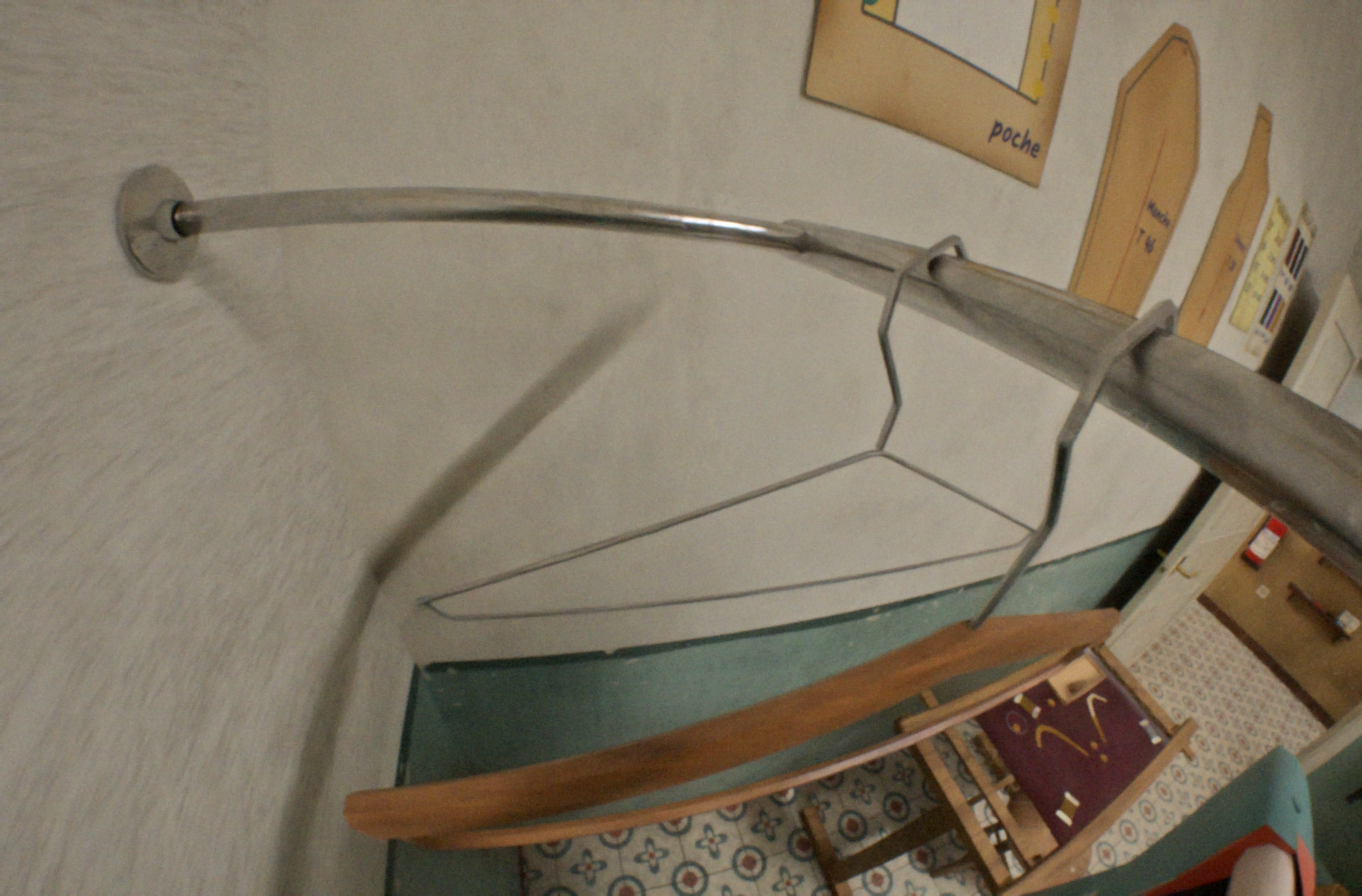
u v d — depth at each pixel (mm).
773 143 297
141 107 99
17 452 71
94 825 70
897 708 1142
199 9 108
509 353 335
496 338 325
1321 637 1490
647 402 392
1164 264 477
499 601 479
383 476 358
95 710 89
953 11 255
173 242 134
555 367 352
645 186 294
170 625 142
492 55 220
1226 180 419
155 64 98
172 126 121
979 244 387
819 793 1348
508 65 226
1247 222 483
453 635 492
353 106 210
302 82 190
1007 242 394
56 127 64
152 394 140
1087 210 394
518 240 291
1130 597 1581
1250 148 393
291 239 240
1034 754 769
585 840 1129
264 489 236
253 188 196
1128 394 82
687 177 297
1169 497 1025
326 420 316
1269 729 1410
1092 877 214
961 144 323
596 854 1099
